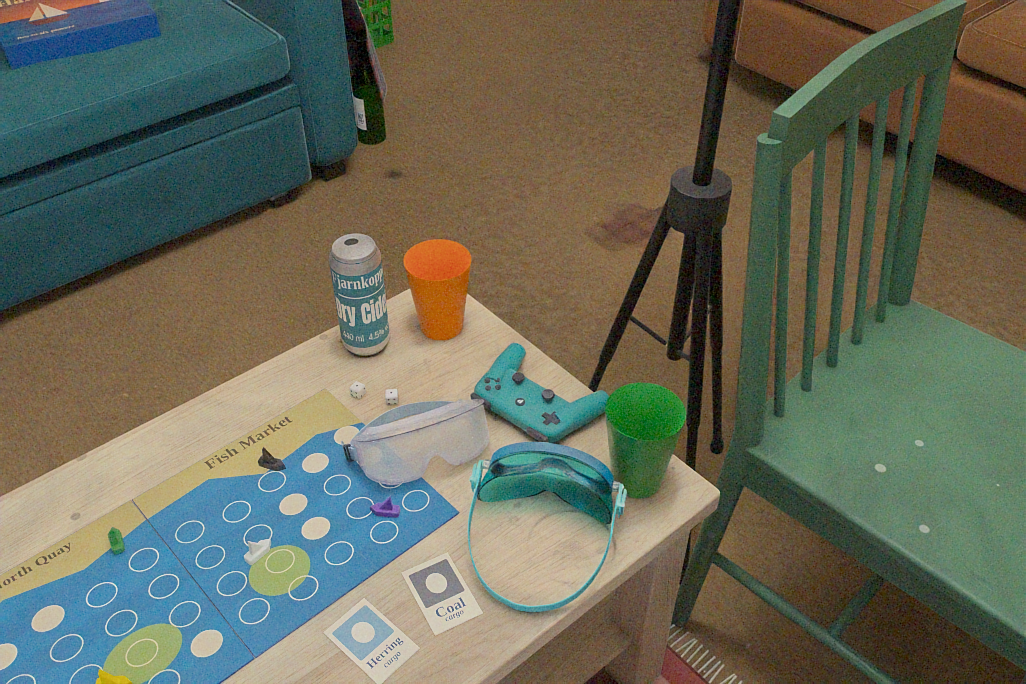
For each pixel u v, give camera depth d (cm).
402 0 323.4
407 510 112.9
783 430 119.8
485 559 108.2
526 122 264.3
